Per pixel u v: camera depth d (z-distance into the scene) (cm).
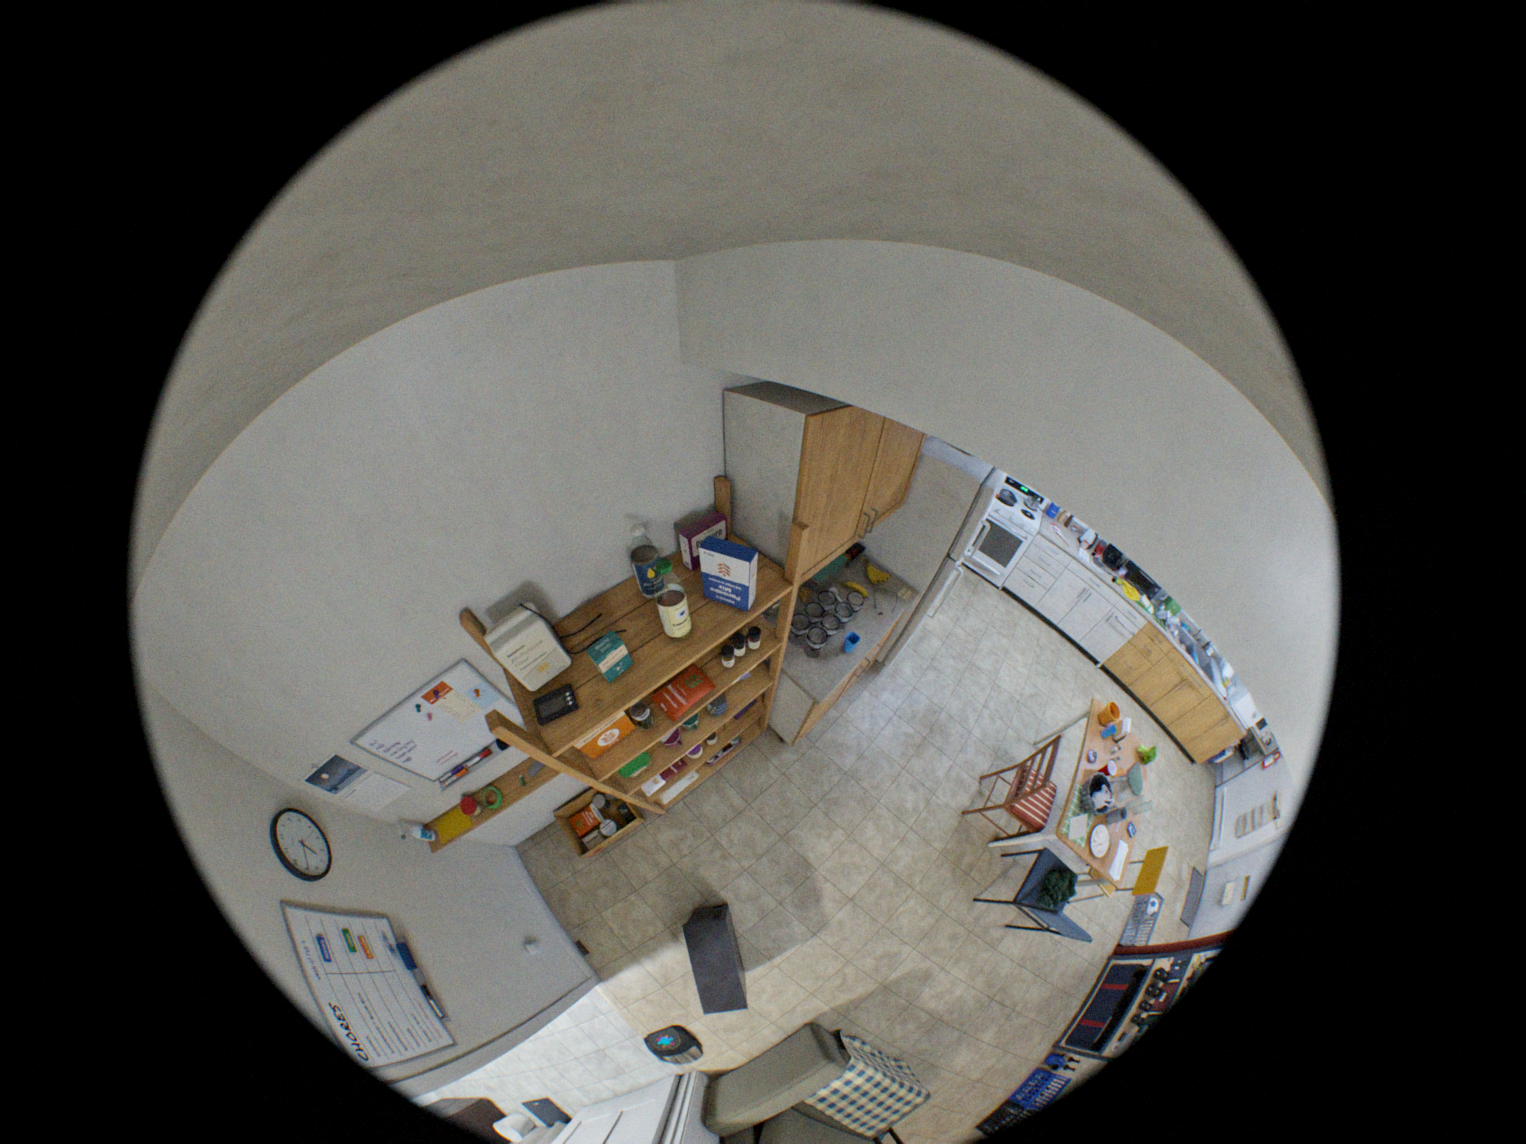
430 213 6.3
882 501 137.9
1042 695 216.8
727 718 141.4
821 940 122.4
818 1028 71.7
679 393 80.4
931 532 159.6
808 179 12.9
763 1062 55.5
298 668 35.7
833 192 14.8
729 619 95.3
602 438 74.1
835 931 125.6
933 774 188.5
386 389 33.0
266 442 16.4
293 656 34.0
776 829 173.7
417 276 15.1
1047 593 253.4
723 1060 62.7
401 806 76.2
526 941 88.4
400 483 44.8
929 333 32.5
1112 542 25.9
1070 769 166.4
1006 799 133.3
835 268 35.1
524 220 14.3
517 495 66.9
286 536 27.0
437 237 9.9
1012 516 254.0
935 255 24.3
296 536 29.2
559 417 63.4
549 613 92.7
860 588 181.4
